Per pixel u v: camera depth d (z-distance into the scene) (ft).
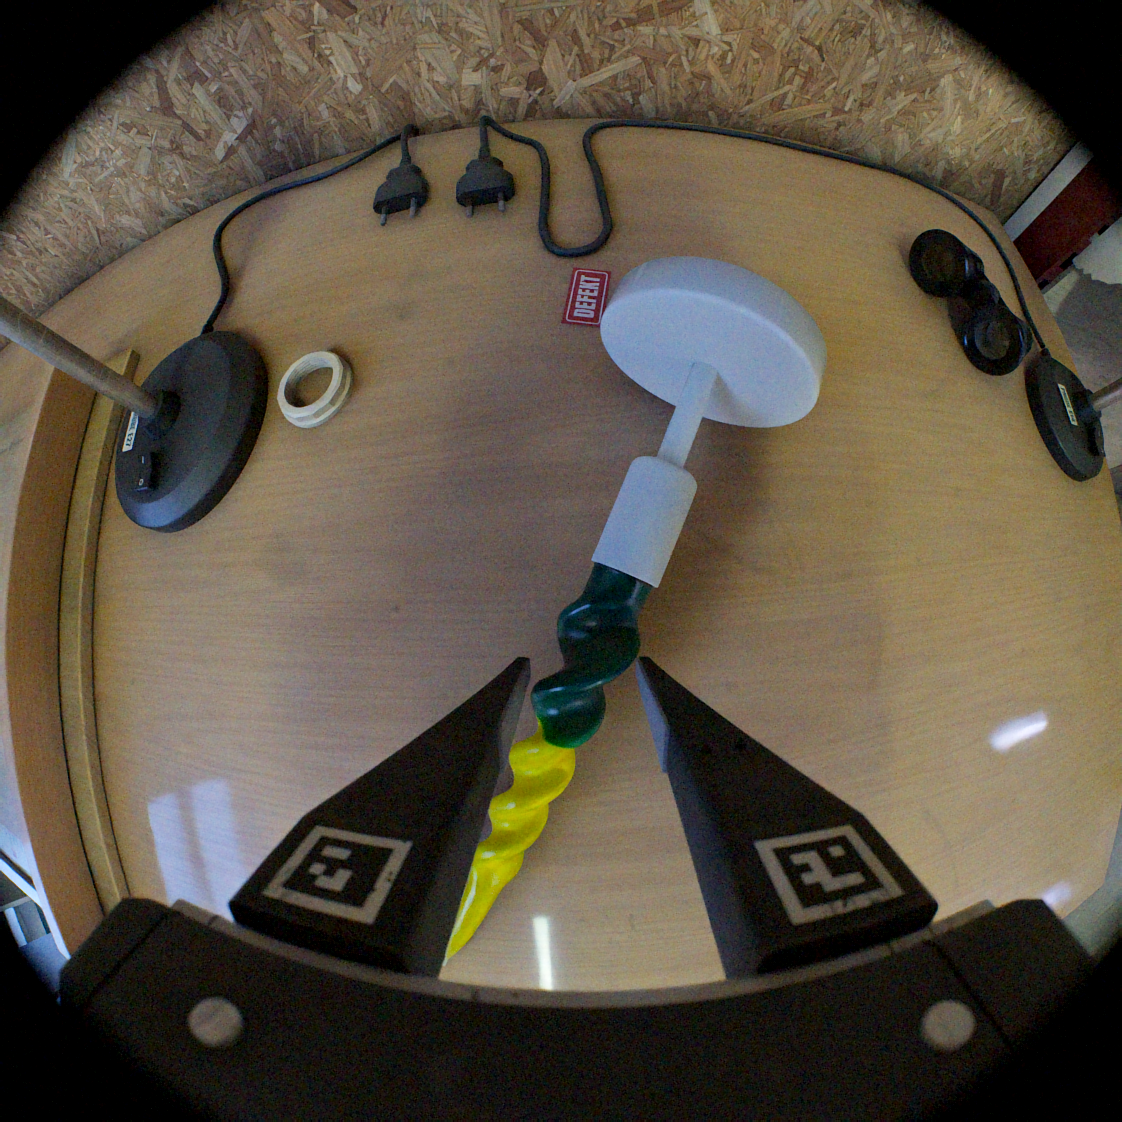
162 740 0.571
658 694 0.398
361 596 0.603
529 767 0.485
